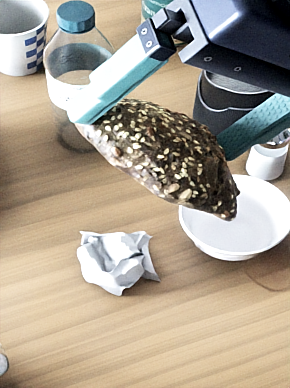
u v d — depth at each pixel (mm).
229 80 982
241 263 889
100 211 924
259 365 826
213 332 845
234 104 899
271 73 501
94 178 948
